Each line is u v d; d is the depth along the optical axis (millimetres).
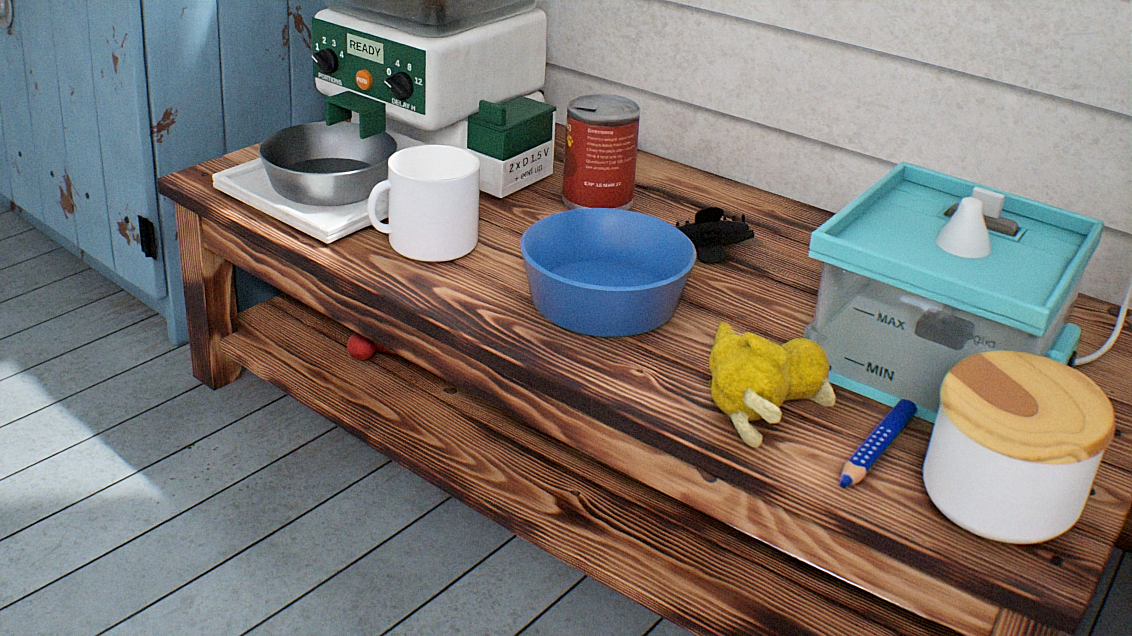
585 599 994
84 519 1074
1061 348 799
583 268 1035
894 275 805
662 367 896
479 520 1101
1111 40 932
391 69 1170
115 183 1349
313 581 1011
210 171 1251
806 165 1192
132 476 1145
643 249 1035
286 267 1132
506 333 944
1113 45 932
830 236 840
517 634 952
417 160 1109
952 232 848
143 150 1286
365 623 961
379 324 1050
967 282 768
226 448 1200
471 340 935
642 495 1040
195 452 1191
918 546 684
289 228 1123
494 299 998
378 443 1122
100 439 1202
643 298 914
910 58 1078
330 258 1065
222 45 1333
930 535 693
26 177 1541
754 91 1215
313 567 1029
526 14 1242
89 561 1017
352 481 1156
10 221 1707
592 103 1177
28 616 939
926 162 1093
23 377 1307
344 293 1075
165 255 1347
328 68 1218
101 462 1164
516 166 1194
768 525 791
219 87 1345
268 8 1372
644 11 1289
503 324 958
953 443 682
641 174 1264
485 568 1034
